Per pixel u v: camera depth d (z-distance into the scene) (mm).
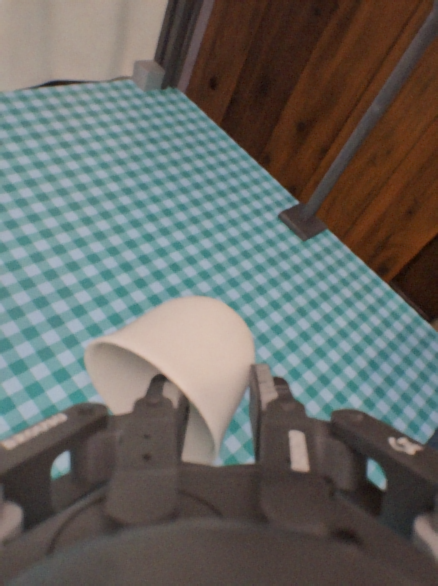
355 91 1182
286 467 95
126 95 766
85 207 576
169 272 560
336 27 1153
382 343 617
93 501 92
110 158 652
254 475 102
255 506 92
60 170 601
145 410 131
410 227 1219
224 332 173
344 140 1252
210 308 179
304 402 513
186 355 159
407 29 1047
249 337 185
